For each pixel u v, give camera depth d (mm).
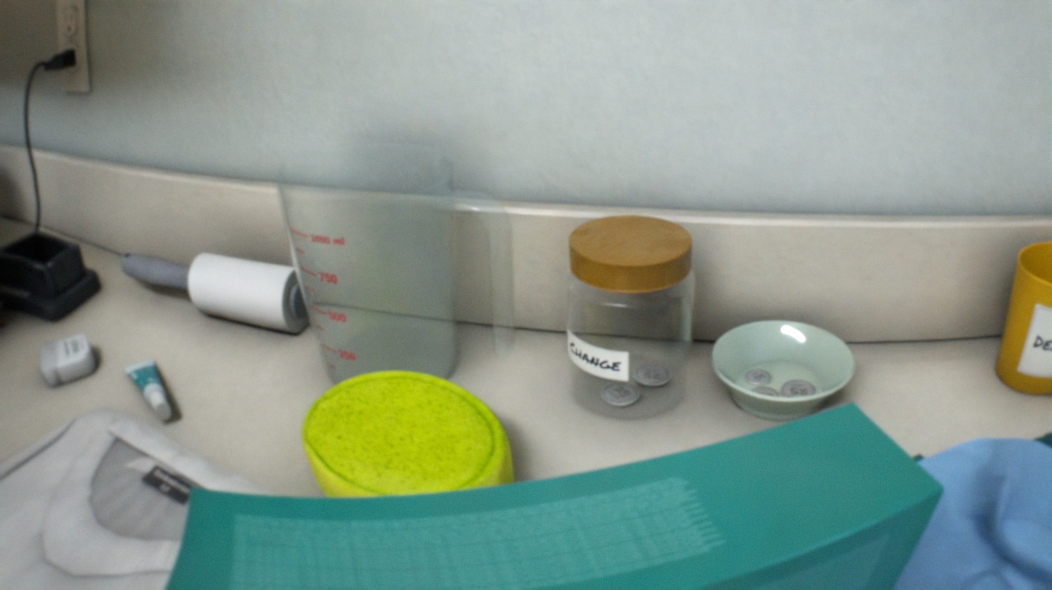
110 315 453
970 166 470
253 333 480
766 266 484
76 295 446
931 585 241
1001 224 459
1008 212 475
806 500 156
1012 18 440
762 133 481
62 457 255
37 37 543
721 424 411
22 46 550
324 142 521
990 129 462
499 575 131
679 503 158
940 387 429
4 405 317
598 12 473
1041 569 205
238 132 529
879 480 160
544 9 476
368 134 515
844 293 483
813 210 491
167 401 367
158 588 196
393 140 513
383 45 496
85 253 553
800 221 476
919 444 372
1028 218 462
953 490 298
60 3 521
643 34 473
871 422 185
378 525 142
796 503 155
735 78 474
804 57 465
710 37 469
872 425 184
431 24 488
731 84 475
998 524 234
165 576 201
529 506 156
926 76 458
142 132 545
